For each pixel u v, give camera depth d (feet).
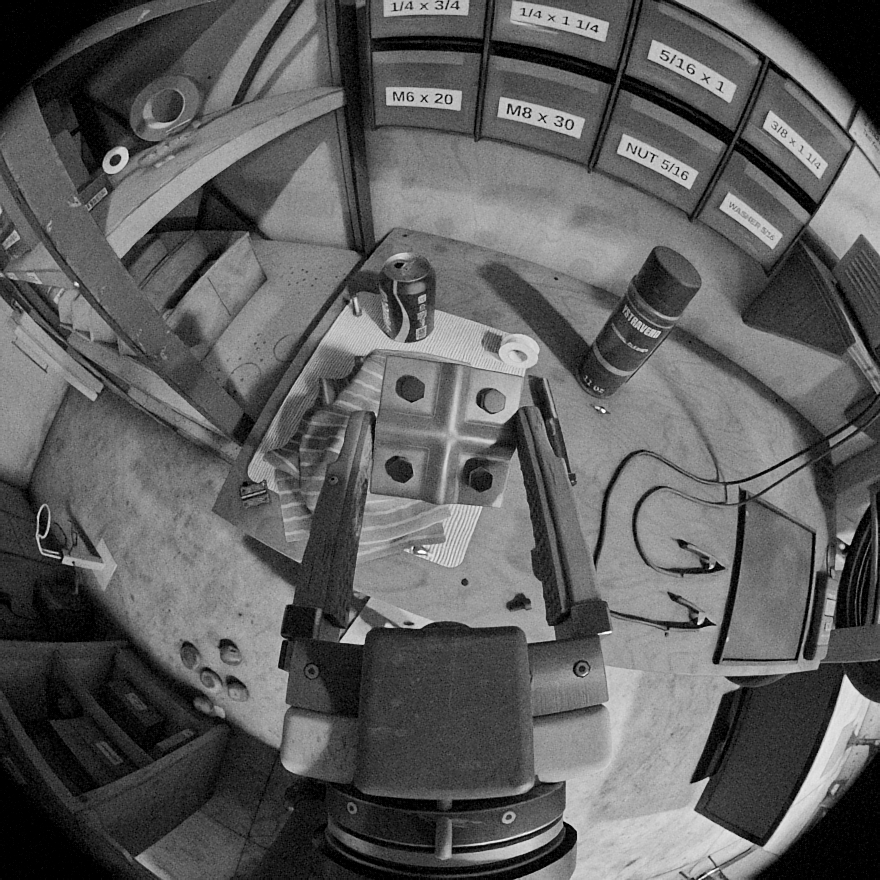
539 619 1.040
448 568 1.107
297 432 1.258
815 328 0.670
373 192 1.603
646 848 1.589
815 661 0.756
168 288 1.605
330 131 1.242
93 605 3.150
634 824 2.014
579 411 1.346
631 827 1.990
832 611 0.797
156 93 0.570
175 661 3.090
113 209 0.508
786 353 1.221
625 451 1.285
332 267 1.957
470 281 1.610
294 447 1.206
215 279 1.495
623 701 3.117
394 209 1.686
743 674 0.857
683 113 0.581
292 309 1.814
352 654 0.237
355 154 1.246
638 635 0.999
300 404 1.309
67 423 4.371
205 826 1.745
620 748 2.799
